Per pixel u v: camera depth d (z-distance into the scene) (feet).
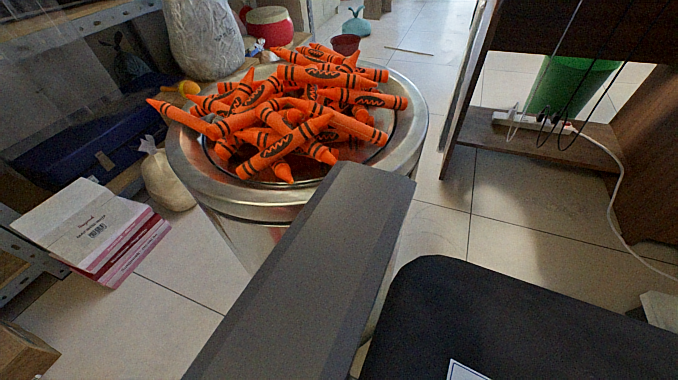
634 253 2.575
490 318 0.984
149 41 4.659
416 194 3.269
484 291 1.063
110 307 2.553
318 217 0.440
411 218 3.034
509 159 3.582
